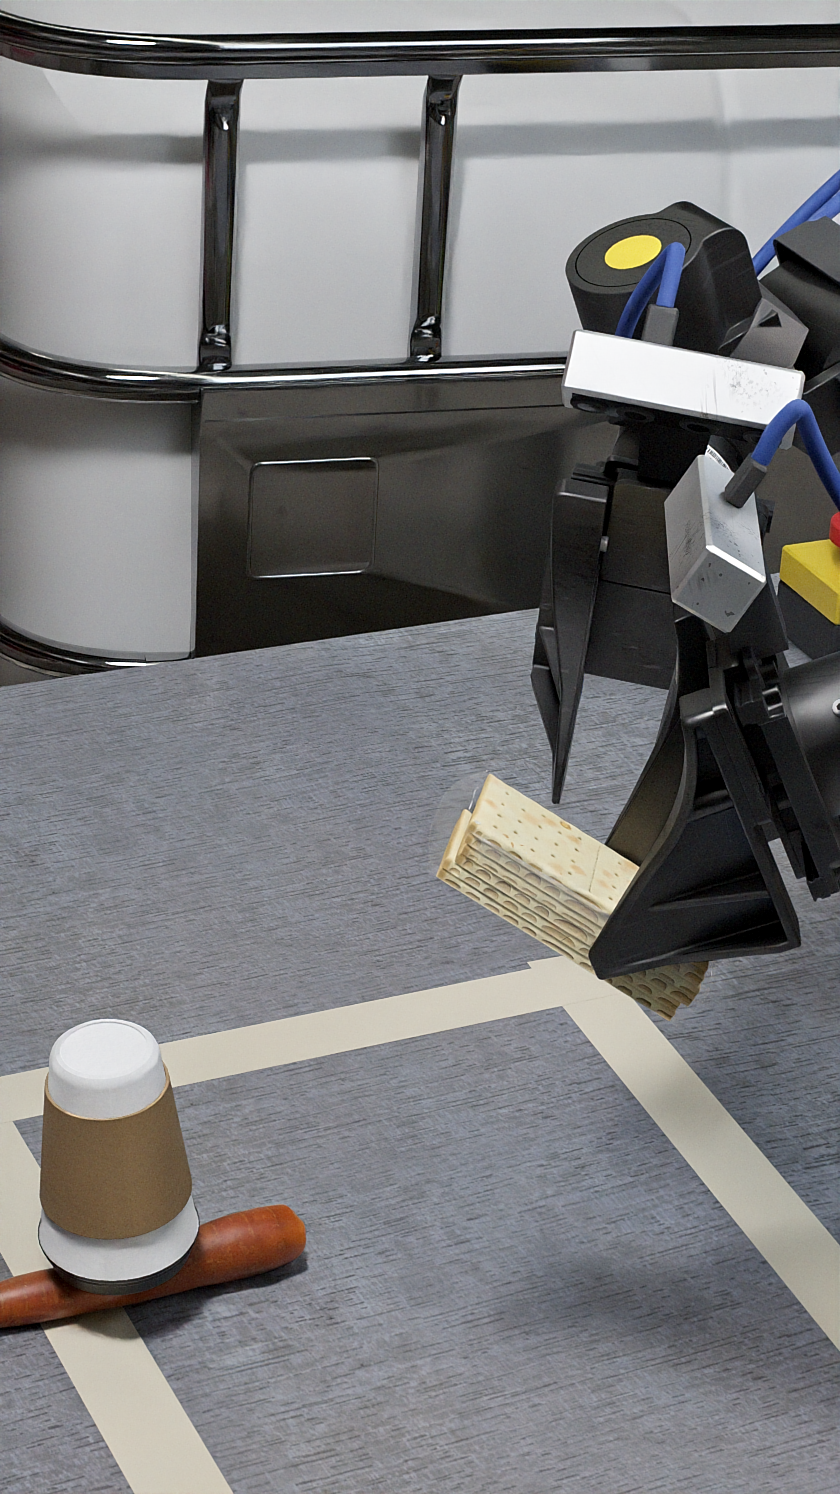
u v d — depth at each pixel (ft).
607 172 7.374
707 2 7.725
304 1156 4.933
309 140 7.215
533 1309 4.640
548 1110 5.072
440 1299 4.649
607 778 6.011
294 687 6.260
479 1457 4.359
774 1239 4.812
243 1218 4.636
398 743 6.086
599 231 4.509
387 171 7.255
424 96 7.095
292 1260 4.673
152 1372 4.475
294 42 6.899
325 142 7.223
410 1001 5.319
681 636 4.122
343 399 7.307
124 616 7.596
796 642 6.518
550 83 7.379
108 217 7.189
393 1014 5.283
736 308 4.494
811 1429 4.445
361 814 5.847
